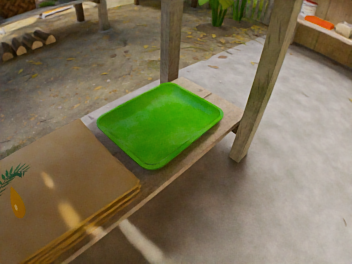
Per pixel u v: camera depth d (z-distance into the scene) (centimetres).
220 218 61.4
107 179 44.6
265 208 63.9
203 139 61.1
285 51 49.0
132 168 52.8
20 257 30.6
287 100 108.3
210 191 68.0
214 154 79.2
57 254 35.5
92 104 97.1
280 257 52.5
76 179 44.0
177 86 74.1
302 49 172.1
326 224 59.0
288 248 54.2
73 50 142.0
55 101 98.0
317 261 50.6
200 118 67.1
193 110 69.8
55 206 39.0
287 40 45.8
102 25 166.8
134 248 53.9
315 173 74.1
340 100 114.4
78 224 37.0
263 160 78.0
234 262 52.0
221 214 62.3
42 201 39.4
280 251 53.7
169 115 67.4
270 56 48.4
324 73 140.1
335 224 58.8
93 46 146.7
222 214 62.3
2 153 73.1
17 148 75.6
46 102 97.3
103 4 155.2
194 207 63.8
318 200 65.7
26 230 34.5
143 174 51.7
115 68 122.3
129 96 102.4
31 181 42.4
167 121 65.3
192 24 192.2
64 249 36.4
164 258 52.4
